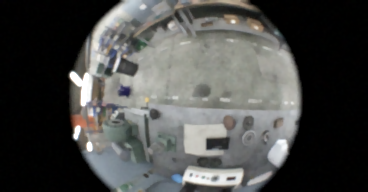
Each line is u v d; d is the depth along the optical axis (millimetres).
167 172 488
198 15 1075
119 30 973
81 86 1546
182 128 458
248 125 295
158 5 538
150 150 343
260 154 237
